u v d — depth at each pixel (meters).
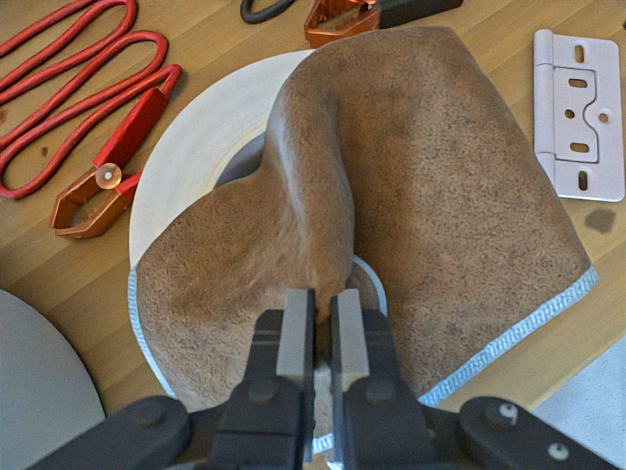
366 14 0.223
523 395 0.201
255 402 0.085
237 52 0.240
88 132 0.237
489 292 0.155
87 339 0.218
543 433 0.078
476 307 0.156
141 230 0.174
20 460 0.150
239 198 0.171
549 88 0.217
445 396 0.156
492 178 0.154
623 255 0.209
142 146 0.234
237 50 0.240
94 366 0.215
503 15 0.234
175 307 0.159
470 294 0.156
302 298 0.121
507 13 0.234
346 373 0.095
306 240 0.134
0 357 0.165
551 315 0.154
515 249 0.153
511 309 0.155
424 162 0.159
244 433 0.079
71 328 0.219
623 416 0.967
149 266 0.166
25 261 0.227
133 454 0.075
